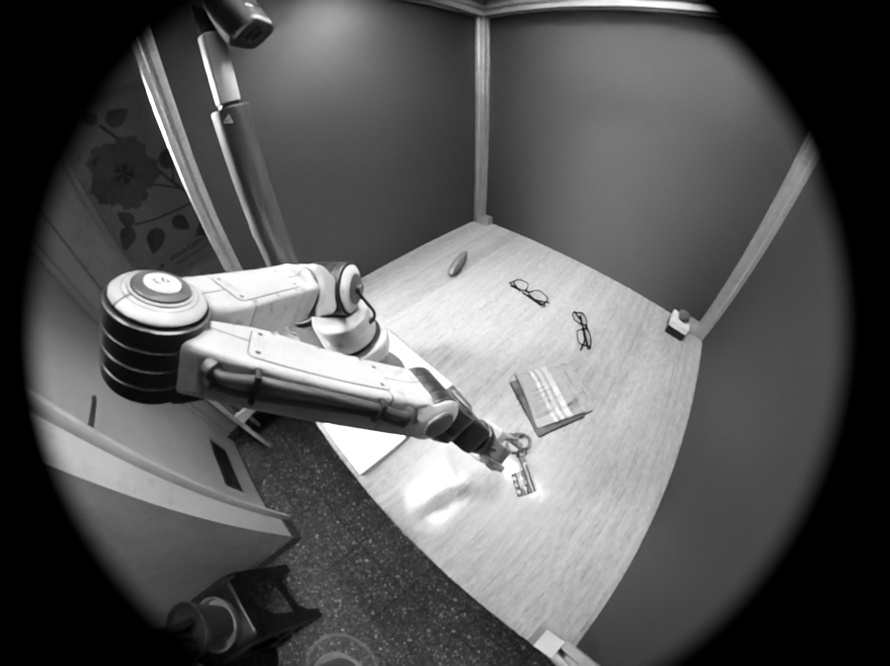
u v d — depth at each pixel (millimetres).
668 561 236
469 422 275
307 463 1270
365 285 899
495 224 1169
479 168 1013
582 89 572
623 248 792
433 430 223
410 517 428
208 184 430
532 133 789
